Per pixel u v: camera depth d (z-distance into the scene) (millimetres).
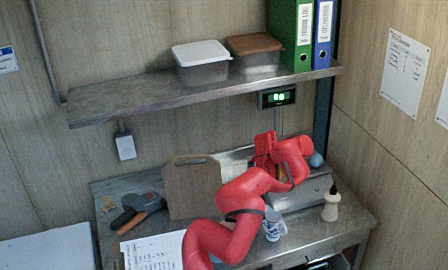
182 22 1472
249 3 1516
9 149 1507
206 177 1515
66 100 1484
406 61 1316
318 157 1681
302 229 1562
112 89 1427
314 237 1523
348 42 1632
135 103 1328
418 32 1222
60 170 1642
